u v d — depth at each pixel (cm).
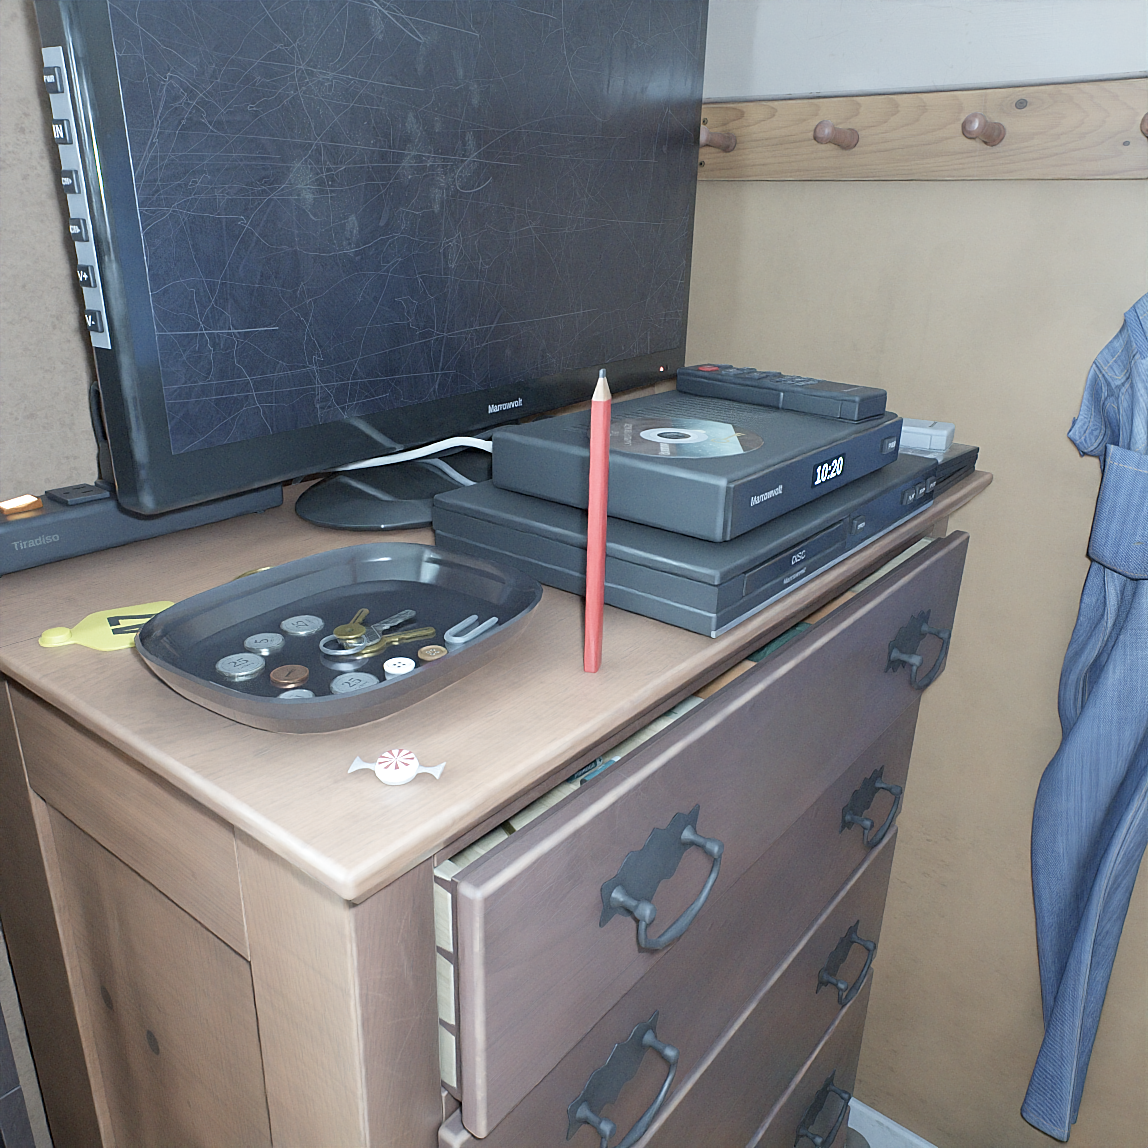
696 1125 75.7
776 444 62.9
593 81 85.0
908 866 132.3
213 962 52.0
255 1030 51.0
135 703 46.9
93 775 53.4
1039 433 106.6
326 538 70.6
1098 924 109.5
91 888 60.9
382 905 41.4
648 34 90.6
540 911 45.4
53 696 48.2
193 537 70.0
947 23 99.9
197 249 56.4
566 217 86.1
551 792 68.4
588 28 82.8
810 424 69.1
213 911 48.3
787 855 77.2
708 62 116.9
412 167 69.2
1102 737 102.5
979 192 103.7
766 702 61.1
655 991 62.9
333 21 60.9
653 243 99.8
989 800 122.2
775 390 73.5
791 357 122.2
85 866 60.5
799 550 60.8
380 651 51.8
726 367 79.6
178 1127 63.0
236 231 58.3
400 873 39.0
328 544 69.3
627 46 88.2
